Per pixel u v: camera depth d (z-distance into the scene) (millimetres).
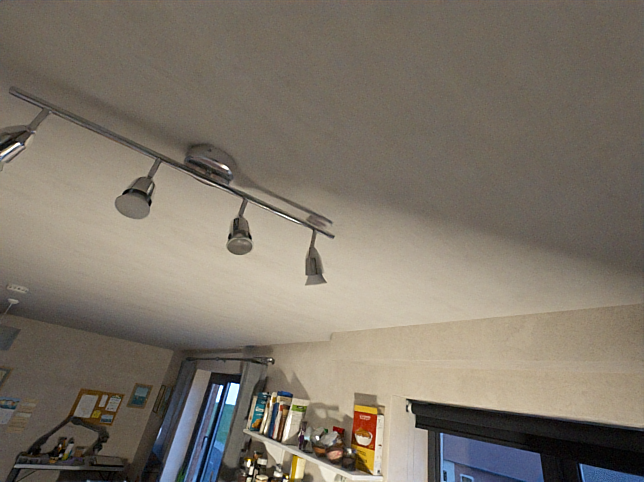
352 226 756
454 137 474
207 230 909
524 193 558
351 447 1578
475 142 476
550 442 1138
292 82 436
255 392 2542
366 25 356
